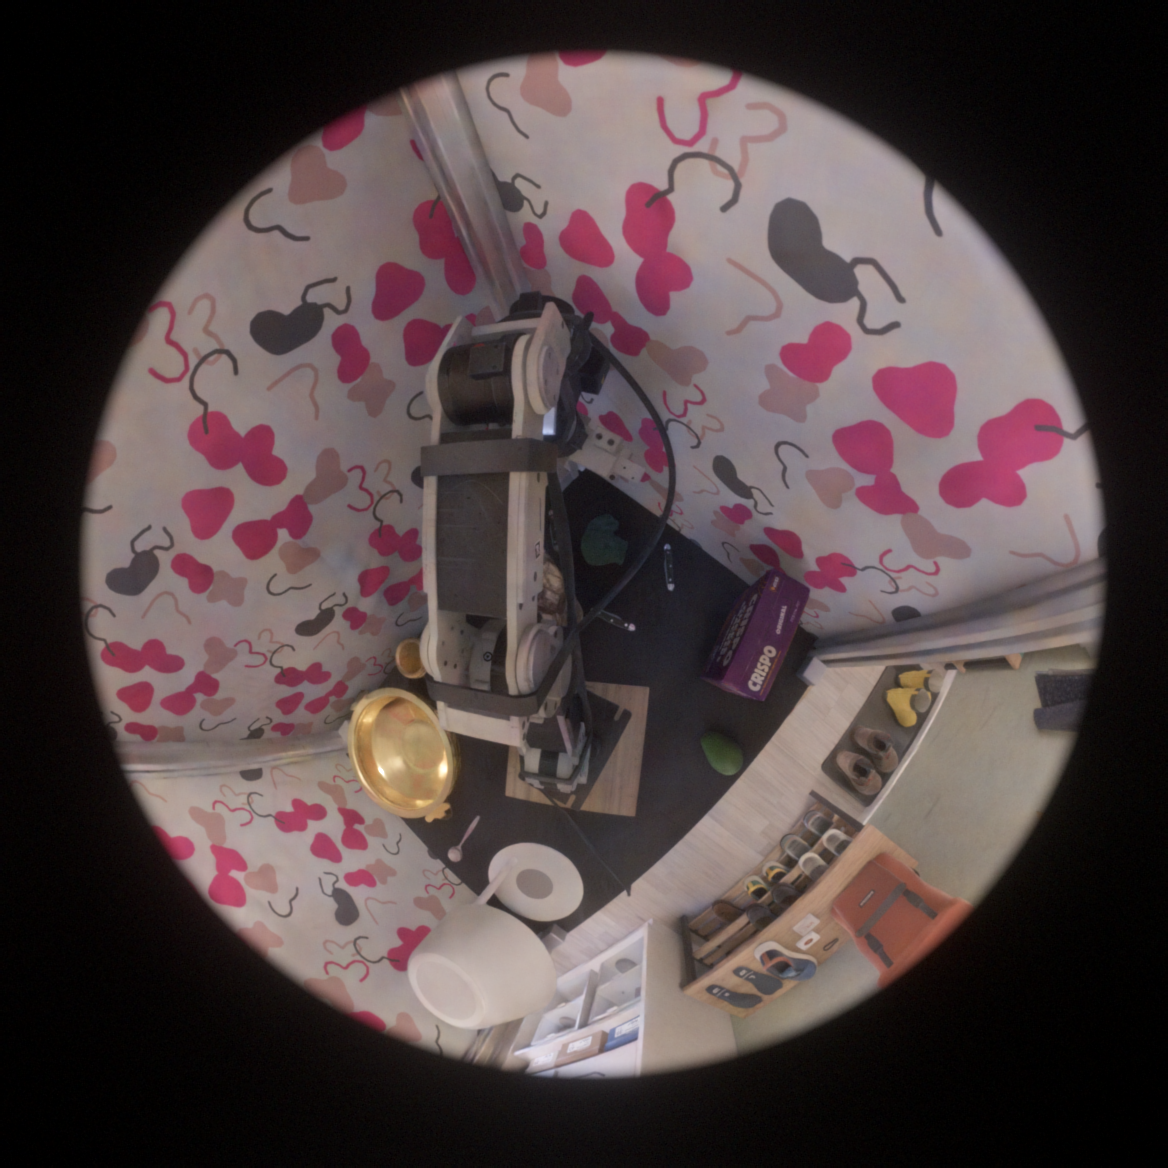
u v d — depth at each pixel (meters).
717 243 0.176
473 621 0.702
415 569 0.582
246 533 0.285
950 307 0.101
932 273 0.095
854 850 0.682
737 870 1.077
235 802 0.315
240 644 0.337
